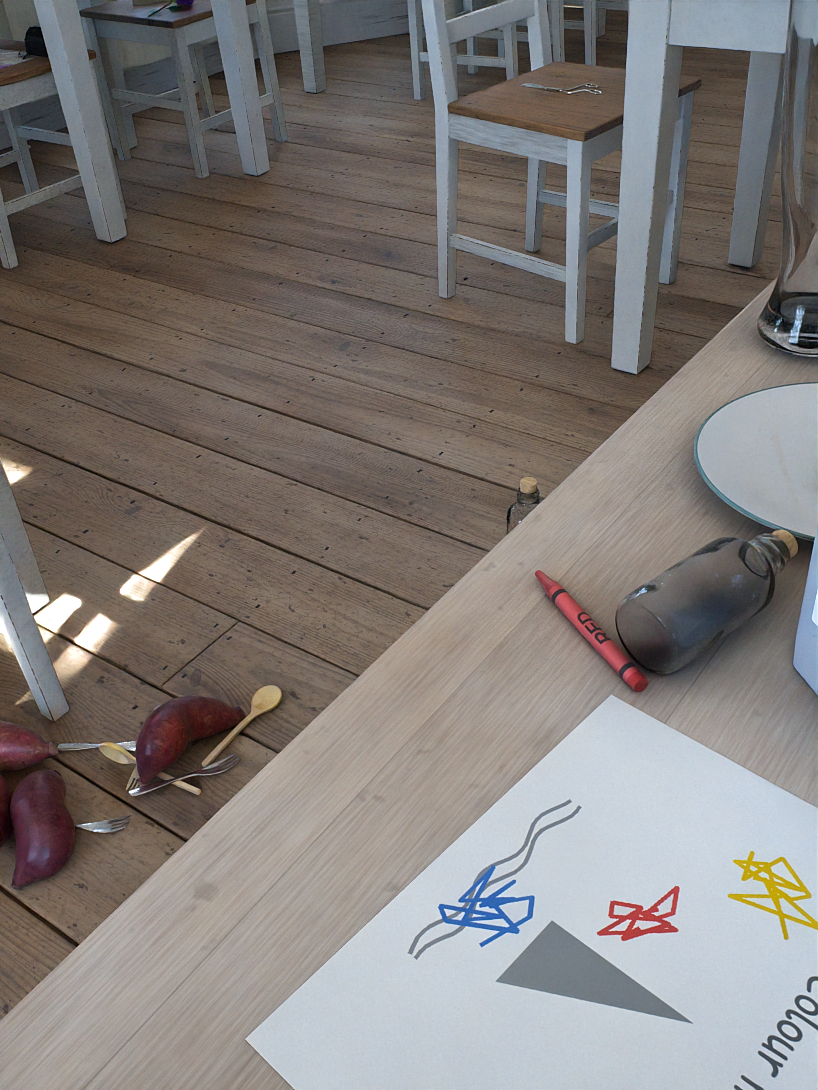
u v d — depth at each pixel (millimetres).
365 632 1664
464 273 2722
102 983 388
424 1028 366
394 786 451
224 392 2310
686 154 2417
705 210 2957
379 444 2104
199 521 1932
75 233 3126
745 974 374
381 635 1656
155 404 2285
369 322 2534
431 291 2648
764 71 2360
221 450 2120
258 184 3365
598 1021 364
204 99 3797
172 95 3695
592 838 423
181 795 1431
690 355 2300
